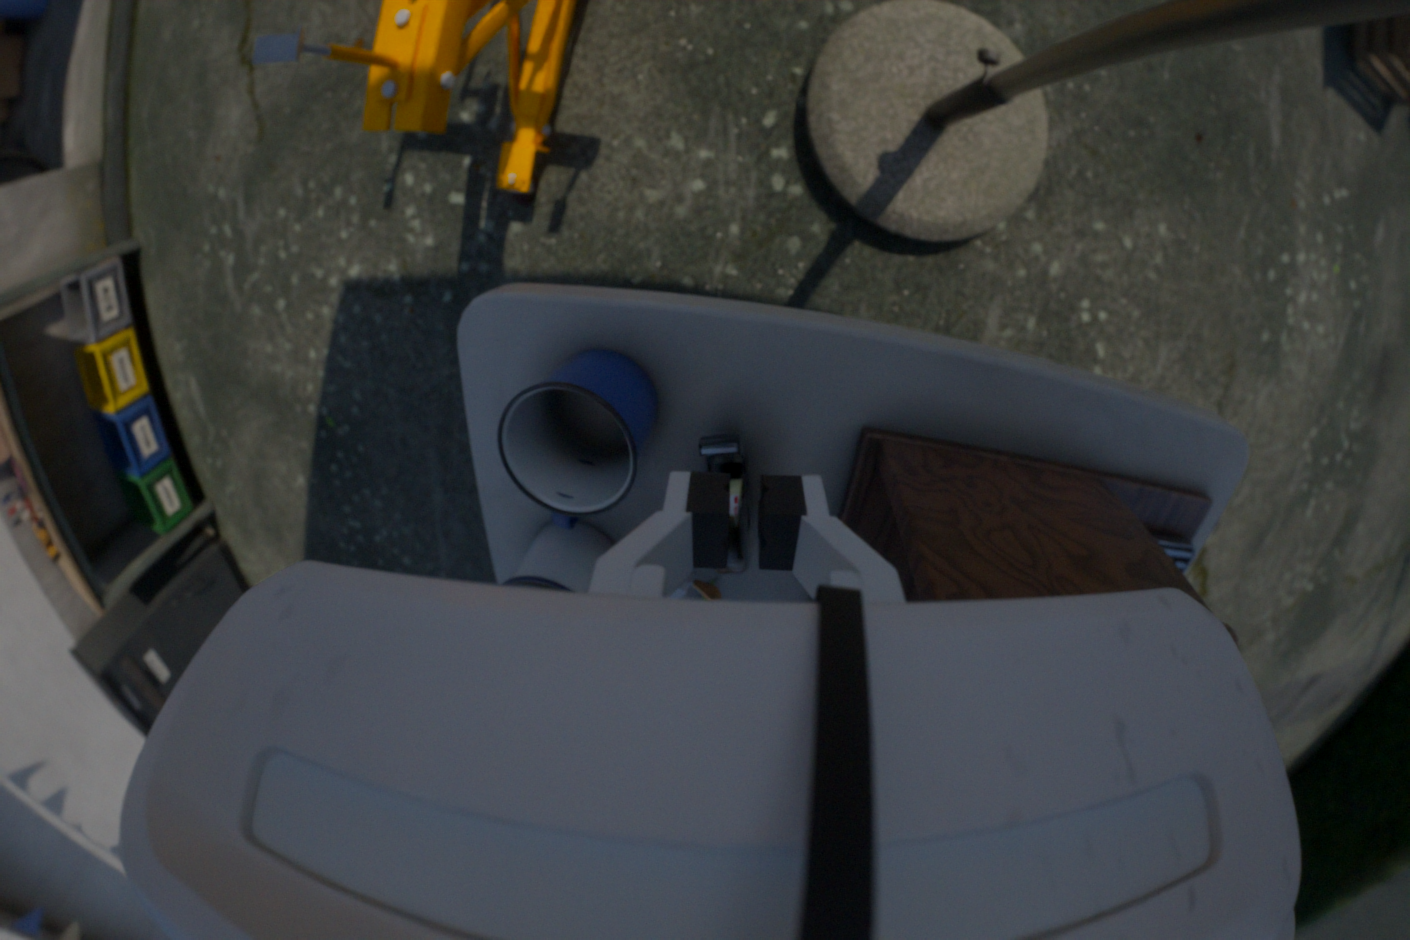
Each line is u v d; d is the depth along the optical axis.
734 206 0.905
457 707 0.060
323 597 0.073
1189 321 0.825
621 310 0.314
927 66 0.645
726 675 0.066
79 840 0.695
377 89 0.437
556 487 0.318
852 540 0.098
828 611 0.073
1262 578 1.136
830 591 0.077
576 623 0.072
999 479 0.286
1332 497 0.911
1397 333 0.547
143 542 1.513
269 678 0.059
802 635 0.071
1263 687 1.445
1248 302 0.750
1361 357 0.659
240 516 1.675
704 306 0.311
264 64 0.739
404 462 1.353
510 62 0.698
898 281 0.933
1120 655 0.062
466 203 0.950
